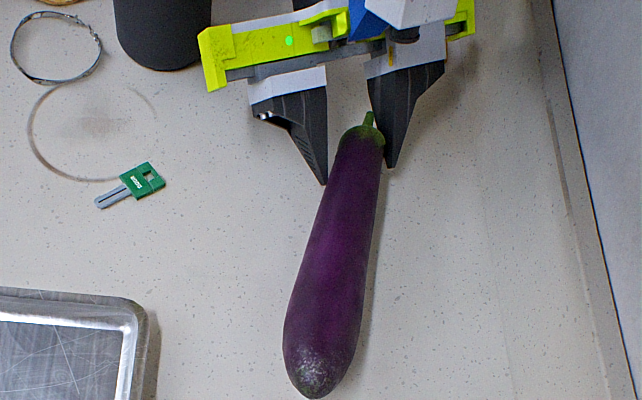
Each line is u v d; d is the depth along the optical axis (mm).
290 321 403
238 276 453
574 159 390
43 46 511
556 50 419
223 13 535
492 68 478
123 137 487
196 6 467
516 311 432
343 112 508
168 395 419
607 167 371
